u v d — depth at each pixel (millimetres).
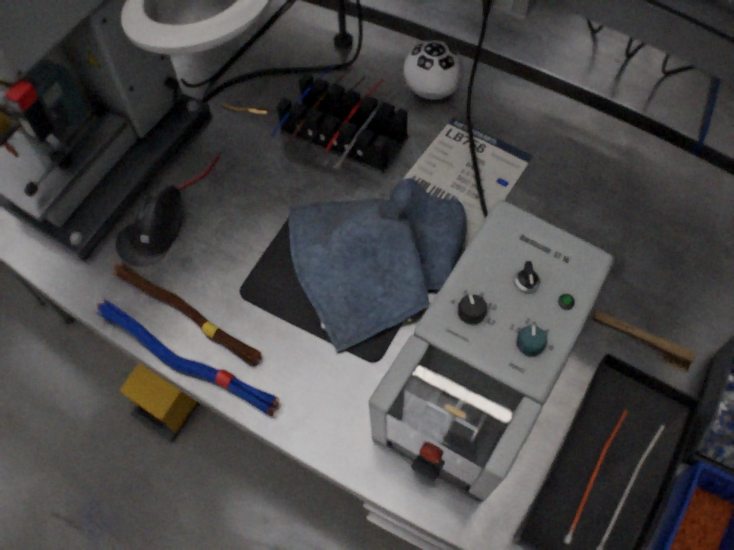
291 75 1099
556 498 741
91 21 779
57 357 1789
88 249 924
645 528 703
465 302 682
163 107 1014
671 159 997
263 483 1611
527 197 961
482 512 739
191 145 1026
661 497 711
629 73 1097
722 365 763
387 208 876
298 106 978
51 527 1535
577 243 733
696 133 1026
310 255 906
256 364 839
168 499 1588
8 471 1609
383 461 774
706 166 990
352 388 821
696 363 822
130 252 921
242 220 951
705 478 691
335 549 1526
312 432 793
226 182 986
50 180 895
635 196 960
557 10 1185
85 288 900
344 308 854
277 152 1013
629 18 831
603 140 1016
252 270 904
